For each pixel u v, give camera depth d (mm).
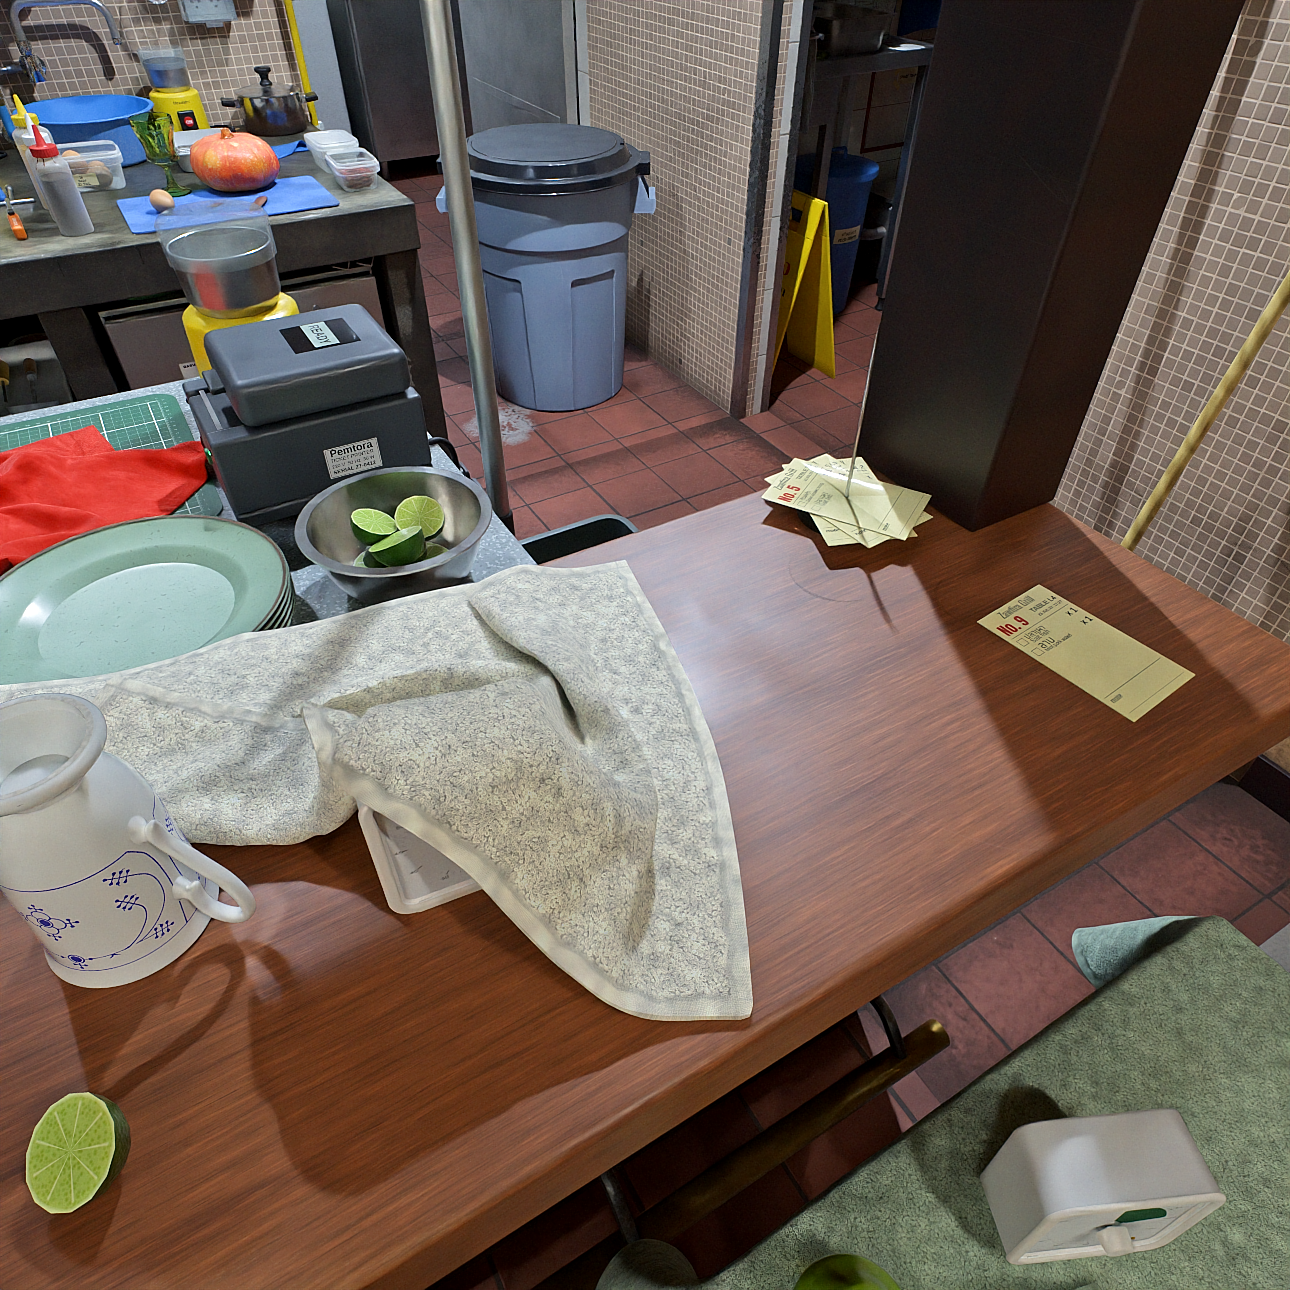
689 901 476
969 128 610
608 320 2763
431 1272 385
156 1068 416
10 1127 397
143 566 741
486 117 3605
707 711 586
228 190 1964
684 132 2588
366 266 2083
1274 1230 554
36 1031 429
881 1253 542
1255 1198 566
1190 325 1545
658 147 2725
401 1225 369
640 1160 1256
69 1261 361
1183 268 1524
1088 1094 611
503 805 414
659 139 2707
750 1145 1035
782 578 692
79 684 612
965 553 717
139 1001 439
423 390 2278
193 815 488
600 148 2499
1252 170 1390
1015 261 614
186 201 1940
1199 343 1543
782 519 752
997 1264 539
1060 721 580
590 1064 417
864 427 803
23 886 393
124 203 1925
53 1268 359
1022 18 554
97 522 799
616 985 424
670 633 643
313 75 4415
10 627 668
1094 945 831
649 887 479
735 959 452
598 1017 433
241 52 2378
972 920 500
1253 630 648
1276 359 1449
